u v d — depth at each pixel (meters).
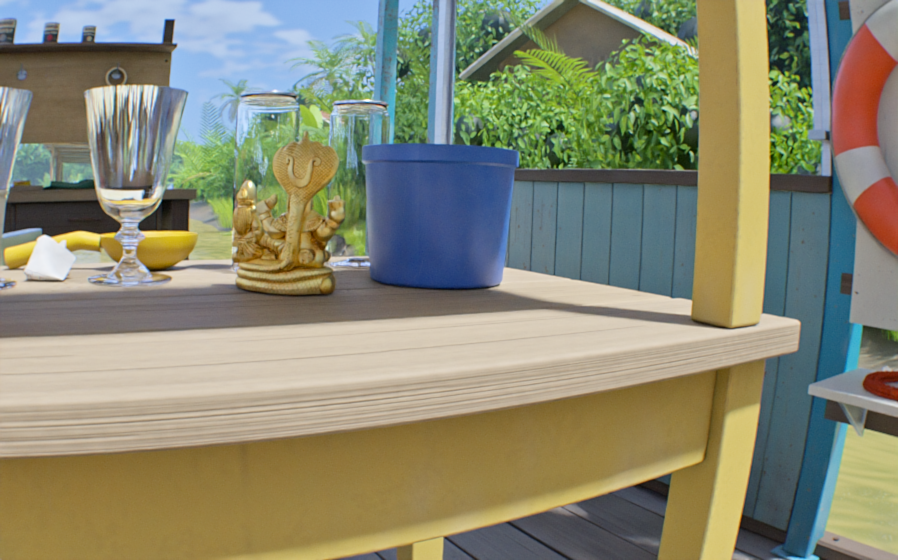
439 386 0.310
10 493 0.241
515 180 2.546
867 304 1.396
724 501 0.466
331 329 0.390
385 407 0.297
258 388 0.269
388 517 0.337
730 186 0.415
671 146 9.386
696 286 0.442
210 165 37.074
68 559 0.256
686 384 0.441
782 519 1.602
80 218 2.276
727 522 0.473
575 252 2.304
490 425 0.362
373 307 0.470
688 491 0.478
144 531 0.275
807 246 1.558
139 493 0.273
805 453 1.552
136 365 0.286
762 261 0.429
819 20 1.445
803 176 1.533
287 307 0.456
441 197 0.550
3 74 2.464
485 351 0.349
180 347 0.326
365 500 0.330
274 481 0.305
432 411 0.309
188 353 0.315
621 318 0.456
